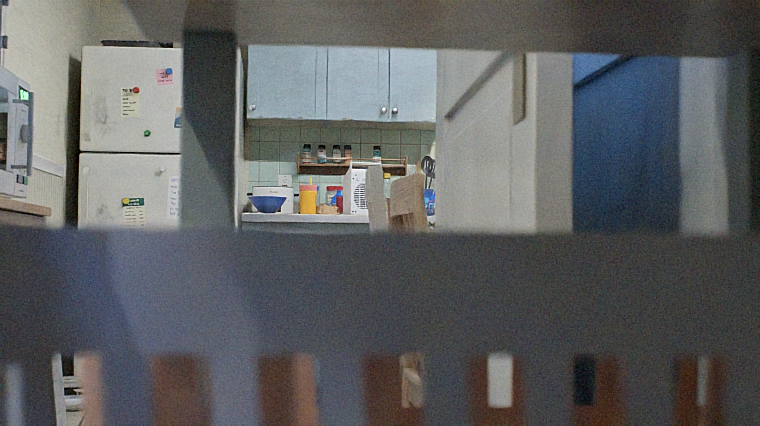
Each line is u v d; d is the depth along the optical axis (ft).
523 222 3.064
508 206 3.425
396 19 2.201
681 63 3.197
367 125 17.433
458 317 0.971
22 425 0.860
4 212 6.681
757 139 2.427
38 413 0.879
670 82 3.287
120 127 15.061
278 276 0.965
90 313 0.940
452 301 0.973
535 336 0.974
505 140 3.500
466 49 2.508
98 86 15.060
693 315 0.988
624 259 0.991
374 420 1.077
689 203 3.116
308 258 0.969
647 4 2.047
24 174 7.411
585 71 4.100
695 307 0.989
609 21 2.196
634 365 0.977
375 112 16.862
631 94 3.661
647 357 0.979
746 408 0.979
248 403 0.947
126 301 0.952
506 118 3.487
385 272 0.972
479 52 4.000
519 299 0.978
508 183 3.431
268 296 0.961
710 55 2.547
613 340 0.979
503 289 0.978
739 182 2.468
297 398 2.213
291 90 16.783
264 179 17.692
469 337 0.969
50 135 14.107
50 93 14.068
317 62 16.816
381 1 2.047
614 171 3.838
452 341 0.968
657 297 0.988
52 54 14.150
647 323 0.983
